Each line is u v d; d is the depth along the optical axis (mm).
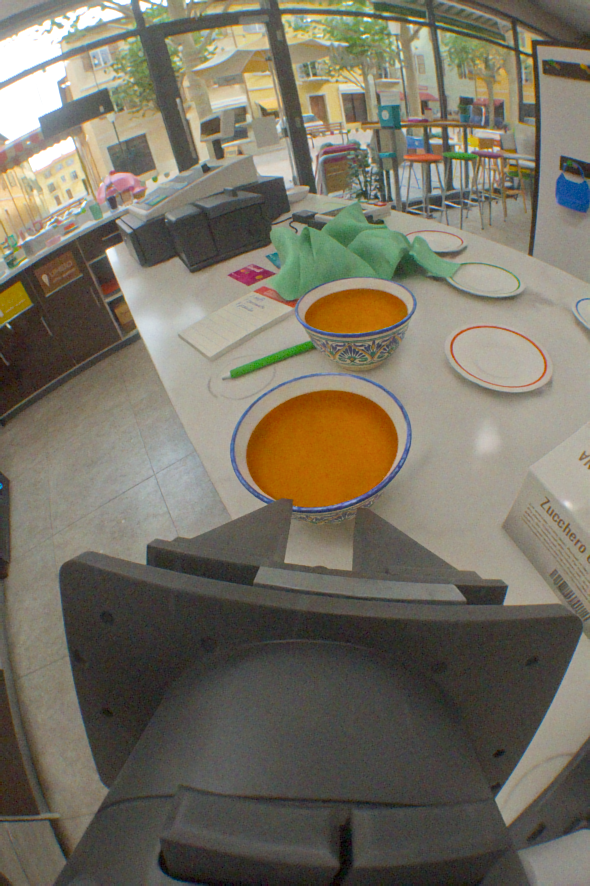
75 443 1871
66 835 600
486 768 56
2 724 747
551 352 354
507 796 126
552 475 186
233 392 393
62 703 958
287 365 407
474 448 293
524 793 124
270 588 64
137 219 769
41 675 1031
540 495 190
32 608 1231
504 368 342
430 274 505
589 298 393
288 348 410
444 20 2649
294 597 60
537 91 941
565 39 2176
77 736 875
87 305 2083
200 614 57
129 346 2464
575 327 378
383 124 1989
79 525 1488
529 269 490
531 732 55
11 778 601
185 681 53
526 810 114
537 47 750
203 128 761
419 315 433
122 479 1625
